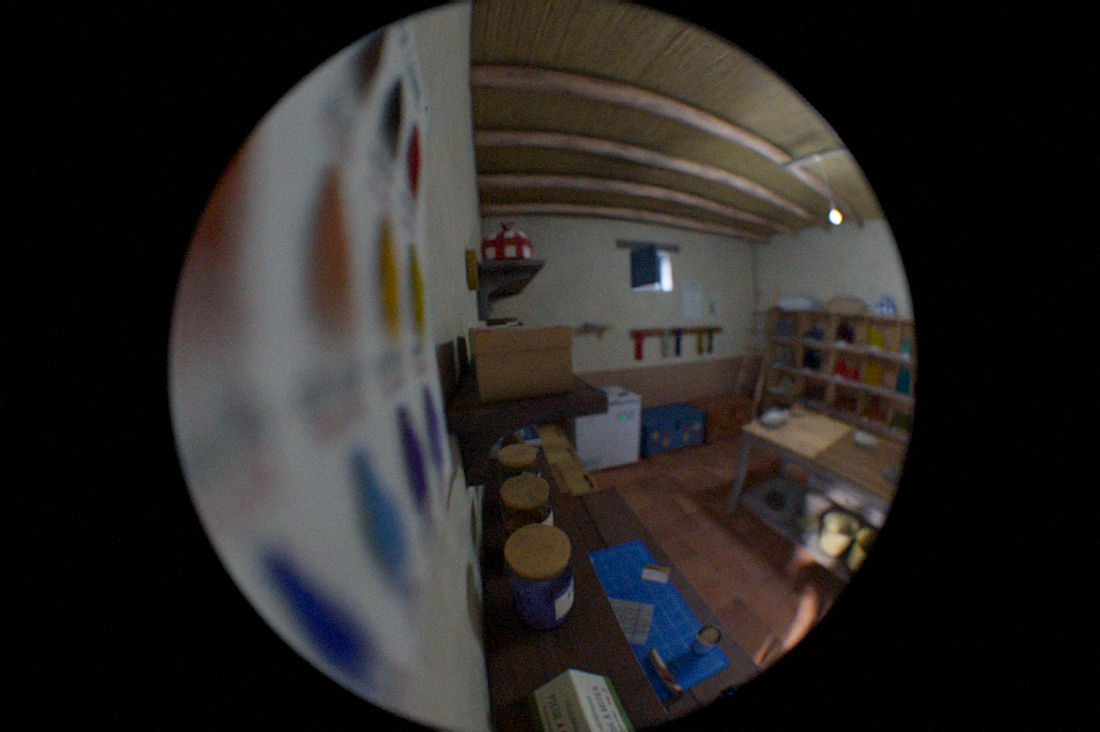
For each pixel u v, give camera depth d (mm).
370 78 65
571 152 1626
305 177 54
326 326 76
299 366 61
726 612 998
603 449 2733
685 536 1712
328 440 72
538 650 260
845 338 1989
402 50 89
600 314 3125
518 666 234
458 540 285
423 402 191
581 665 231
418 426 172
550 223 2839
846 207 1318
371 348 112
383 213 118
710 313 3426
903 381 1134
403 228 160
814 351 2503
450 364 395
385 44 58
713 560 1423
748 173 1601
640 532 950
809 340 2460
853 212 1348
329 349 78
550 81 837
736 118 986
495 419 290
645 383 3397
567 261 2948
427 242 284
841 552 822
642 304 3208
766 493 1670
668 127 1250
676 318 3334
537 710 156
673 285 3250
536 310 2976
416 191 176
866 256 1568
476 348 297
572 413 306
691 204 2246
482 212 2402
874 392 1699
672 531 1792
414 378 175
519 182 1885
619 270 3079
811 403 2475
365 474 85
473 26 505
